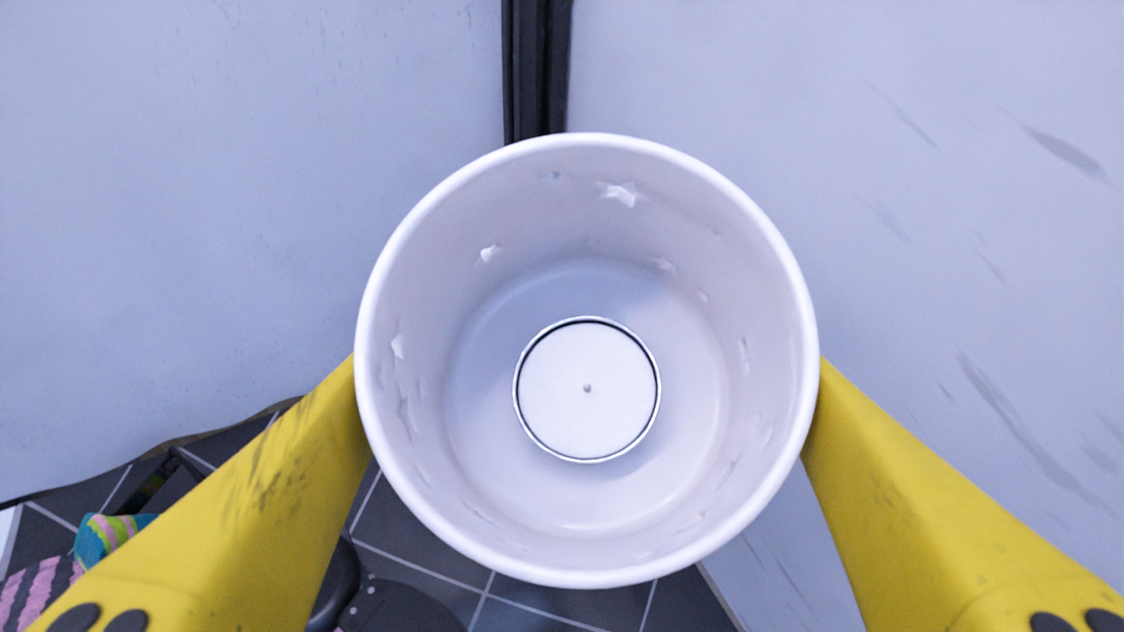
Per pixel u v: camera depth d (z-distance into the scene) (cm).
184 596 5.1
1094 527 13.2
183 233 32.7
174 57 24.8
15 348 30.2
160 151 28.2
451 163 39.6
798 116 20.4
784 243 10.4
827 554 26.5
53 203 26.0
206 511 6.4
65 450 37.7
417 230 10.8
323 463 8.8
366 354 10.1
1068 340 12.6
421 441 12.4
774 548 31.3
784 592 31.5
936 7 13.4
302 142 32.8
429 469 11.7
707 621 38.8
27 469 37.2
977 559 5.4
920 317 17.9
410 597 28.9
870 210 18.7
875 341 20.3
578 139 11.1
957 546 5.7
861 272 20.0
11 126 22.6
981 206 14.4
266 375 45.4
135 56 23.8
